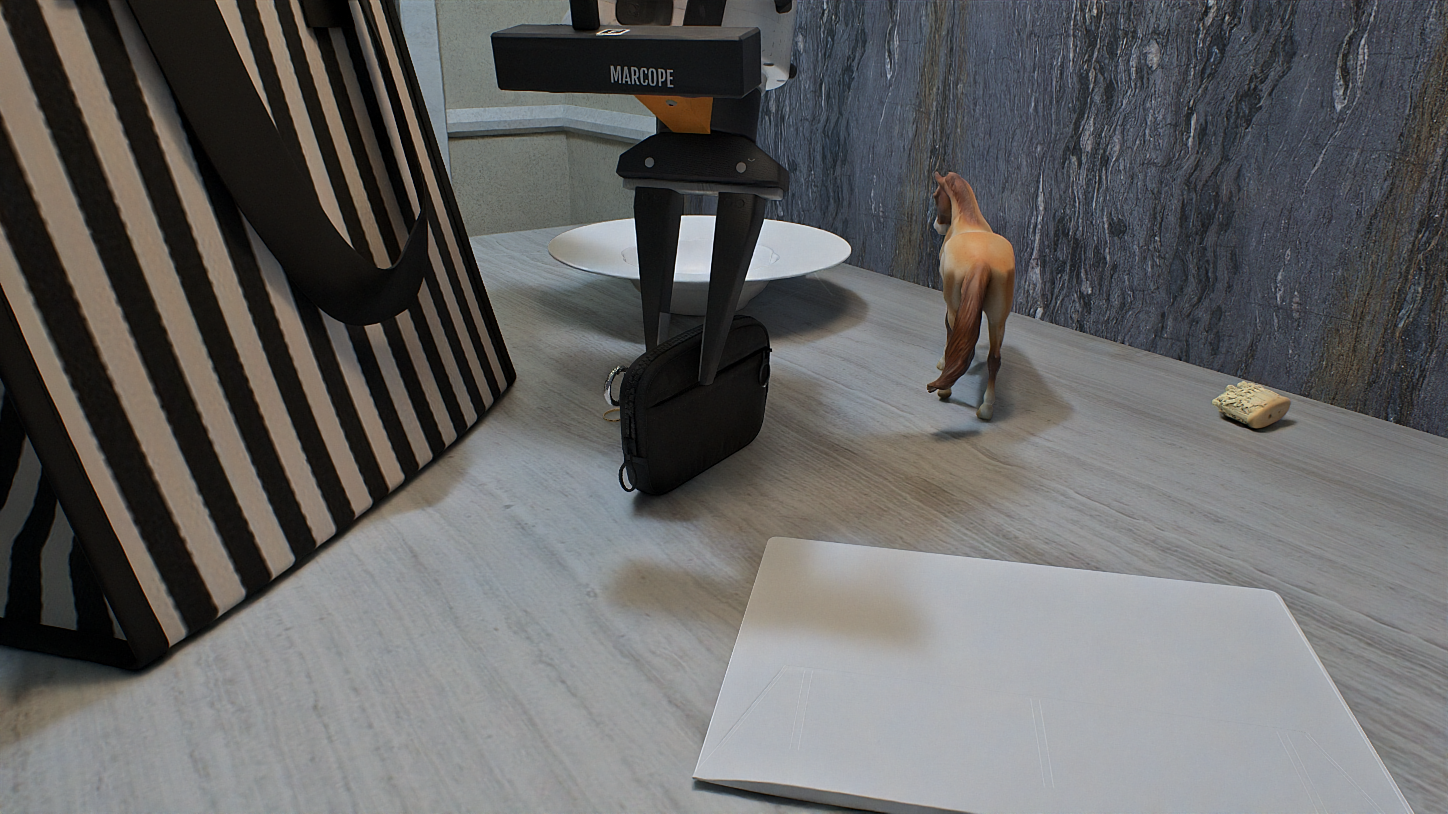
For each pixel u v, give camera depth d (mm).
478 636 436
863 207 1091
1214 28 736
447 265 661
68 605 429
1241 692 396
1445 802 350
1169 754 360
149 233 425
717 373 590
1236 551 517
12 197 375
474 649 427
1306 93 693
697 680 409
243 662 416
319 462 507
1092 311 875
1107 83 817
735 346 594
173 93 434
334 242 516
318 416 510
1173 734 371
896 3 988
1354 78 666
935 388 649
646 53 421
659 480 557
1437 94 629
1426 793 354
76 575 425
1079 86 839
